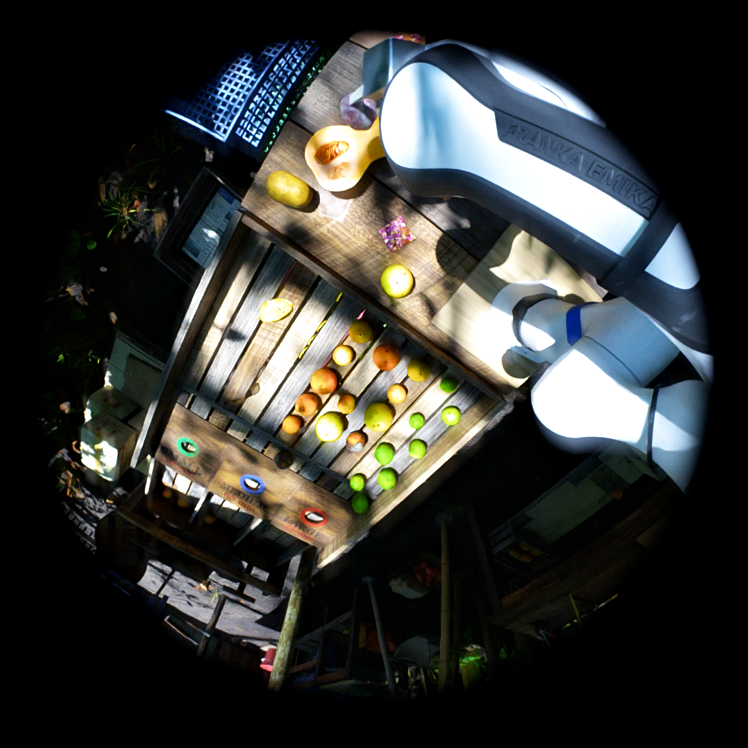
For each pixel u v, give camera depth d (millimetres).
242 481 1016
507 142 128
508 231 625
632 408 301
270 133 905
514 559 1859
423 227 644
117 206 1354
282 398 870
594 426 351
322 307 755
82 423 2004
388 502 926
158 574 2823
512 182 137
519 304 586
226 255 661
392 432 898
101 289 1573
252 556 1484
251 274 730
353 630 2198
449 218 633
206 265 1408
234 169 1308
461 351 755
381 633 2011
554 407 383
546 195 126
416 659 1784
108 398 1635
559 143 111
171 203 1376
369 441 916
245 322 782
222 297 757
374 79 269
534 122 115
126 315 1632
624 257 106
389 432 900
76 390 1884
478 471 1947
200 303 693
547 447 1845
